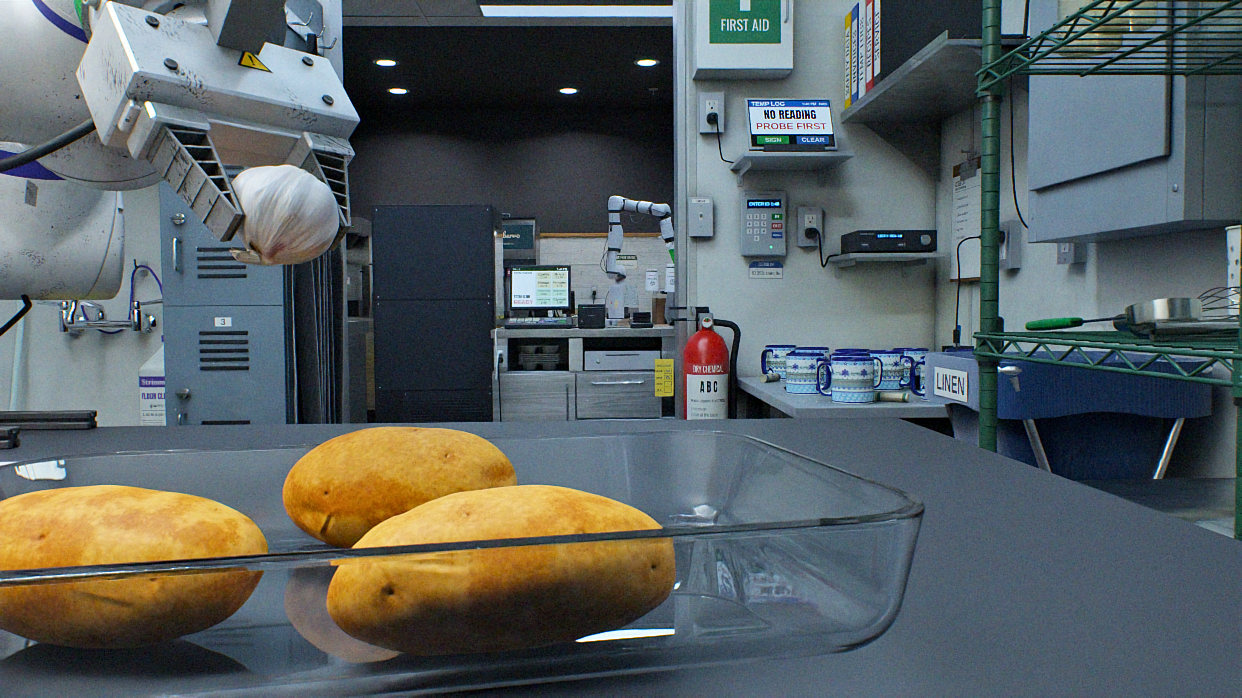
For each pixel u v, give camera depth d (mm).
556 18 5860
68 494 357
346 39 6280
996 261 1324
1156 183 1449
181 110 426
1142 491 1200
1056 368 1458
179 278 2346
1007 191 2304
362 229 7954
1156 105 1427
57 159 604
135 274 2734
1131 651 365
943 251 2730
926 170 2742
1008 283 2303
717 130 2627
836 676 342
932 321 2804
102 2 456
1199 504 1121
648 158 8492
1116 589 444
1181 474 1628
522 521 329
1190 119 1378
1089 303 1927
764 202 2742
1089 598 431
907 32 2387
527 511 333
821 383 2213
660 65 7020
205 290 2349
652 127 8481
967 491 678
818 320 2794
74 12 531
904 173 2782
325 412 2546
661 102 8295
